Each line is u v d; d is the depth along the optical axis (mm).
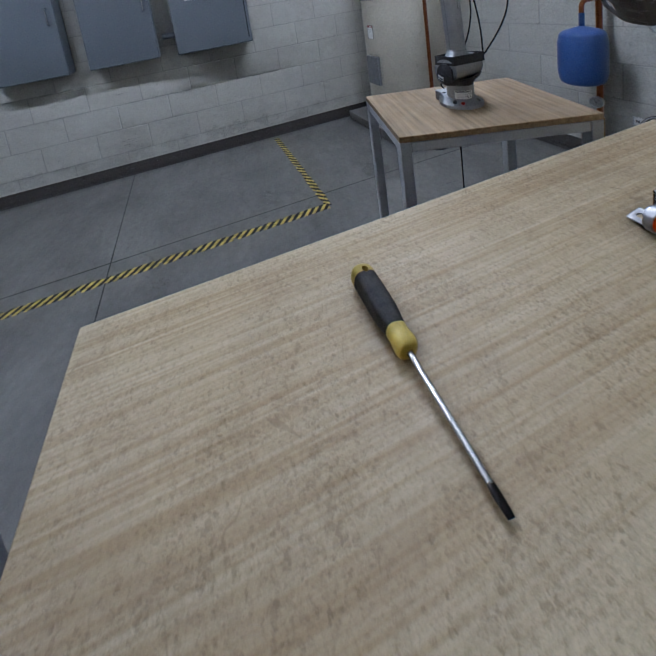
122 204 2270
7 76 2251
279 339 382
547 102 808
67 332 1371
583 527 225
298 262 487
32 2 2245
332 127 2954
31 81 2292
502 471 256
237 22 2542
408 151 760
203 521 255
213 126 2822
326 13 2987
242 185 2257
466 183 1891
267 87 2912
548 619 196
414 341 338
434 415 294
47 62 2305
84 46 2368
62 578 240
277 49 2901
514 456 262
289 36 2917
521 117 755
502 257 439
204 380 352
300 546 236
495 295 391
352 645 198
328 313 403
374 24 2535
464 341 348
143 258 1723
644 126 687
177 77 2702
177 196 2255
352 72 3117
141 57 2463
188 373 362
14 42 2241
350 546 233
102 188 2541
